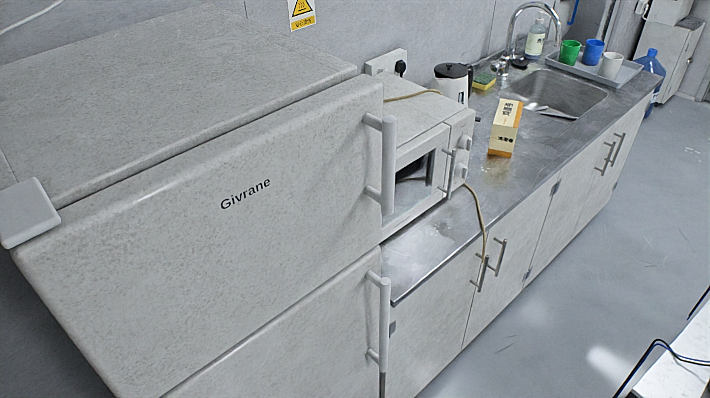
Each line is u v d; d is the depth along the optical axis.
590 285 2.194
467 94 1.623
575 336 1.987
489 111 1.794
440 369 1.763
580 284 2.201
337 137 0.706
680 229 2.454
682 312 2.053
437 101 1.320
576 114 2.054
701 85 3.419
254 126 0.627
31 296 1.125
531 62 2.121
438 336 1.552
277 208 0.689
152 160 0.583
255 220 0.669
